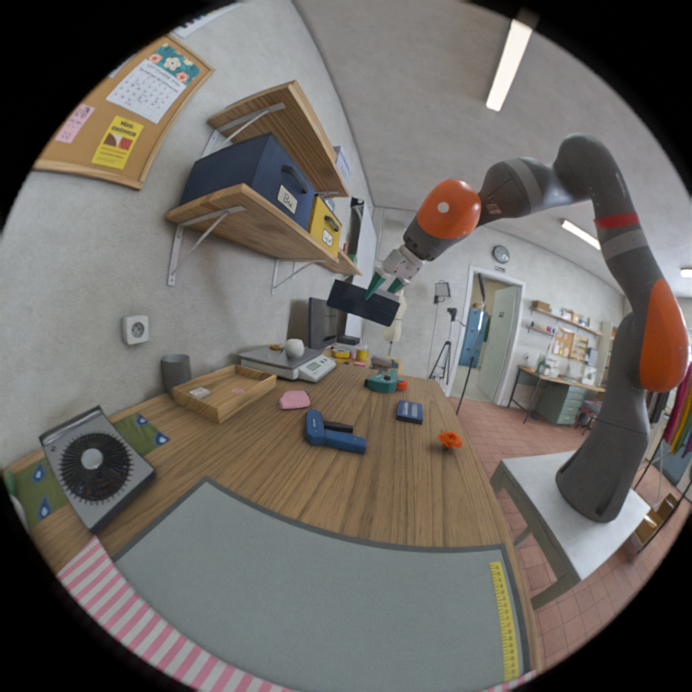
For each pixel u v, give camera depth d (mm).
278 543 169
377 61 389
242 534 166
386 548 182
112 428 179
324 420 484
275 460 320
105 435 159
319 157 537
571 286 2315
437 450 408
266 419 440
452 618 76
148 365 393
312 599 107
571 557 91
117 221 197
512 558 134
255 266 784
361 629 76
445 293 2648
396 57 331
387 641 60
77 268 139
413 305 3055
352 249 2222
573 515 171
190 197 324
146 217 271
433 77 447
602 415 222
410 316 3095
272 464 308
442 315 2990
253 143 274
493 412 2718
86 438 121
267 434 387
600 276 1964
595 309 2211
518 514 904
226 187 305
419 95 660
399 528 216
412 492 287
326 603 104
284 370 674
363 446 374
